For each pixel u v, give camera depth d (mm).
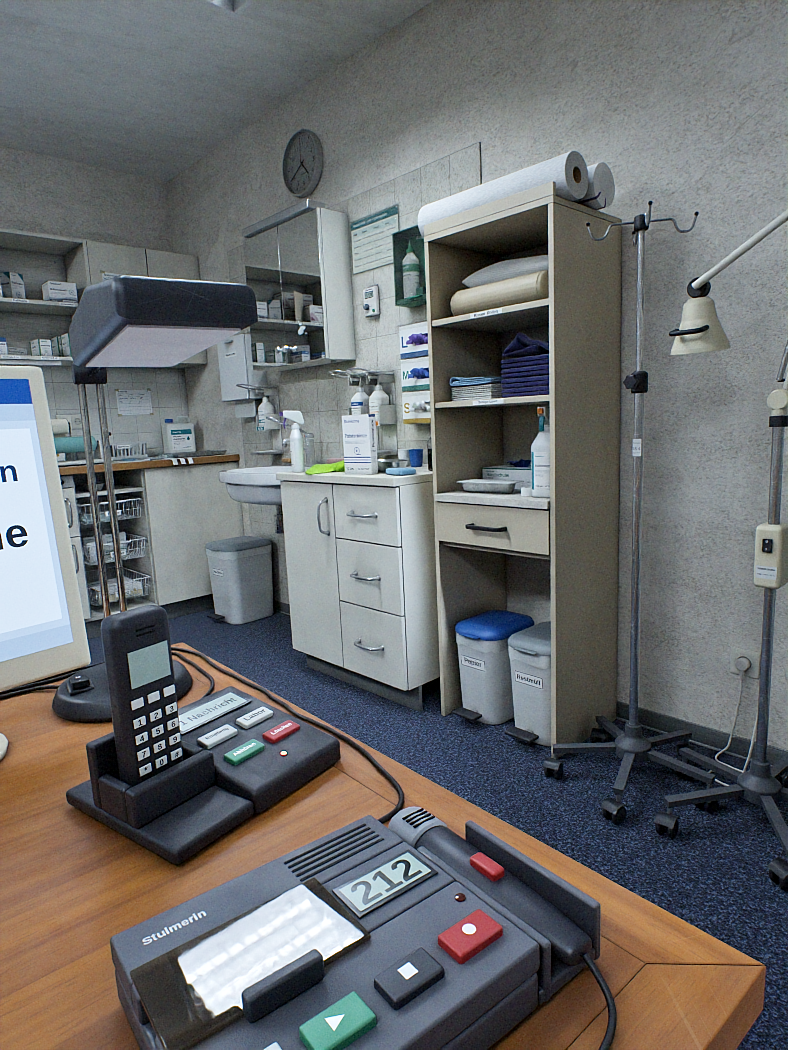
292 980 300
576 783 1878
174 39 2546
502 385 2010
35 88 2851
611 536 2118
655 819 1620
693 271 1873
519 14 2142
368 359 2907
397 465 2374
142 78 2817
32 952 391
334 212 2813
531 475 1989
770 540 1504
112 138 3377
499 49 2215
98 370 642
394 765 589
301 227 2840
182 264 3789
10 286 3315
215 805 510
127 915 419
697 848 1573
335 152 2876
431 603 2376
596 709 2156
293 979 301
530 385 1943
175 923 353
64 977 372
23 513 637
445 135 2433
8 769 611
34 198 3519
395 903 361
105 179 3756
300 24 2490
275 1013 296
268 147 3216
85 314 425
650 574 2106
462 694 2331
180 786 510
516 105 2201
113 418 3906
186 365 3982
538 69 2124
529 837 479
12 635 629
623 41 1916
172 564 3647
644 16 1863
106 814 506
